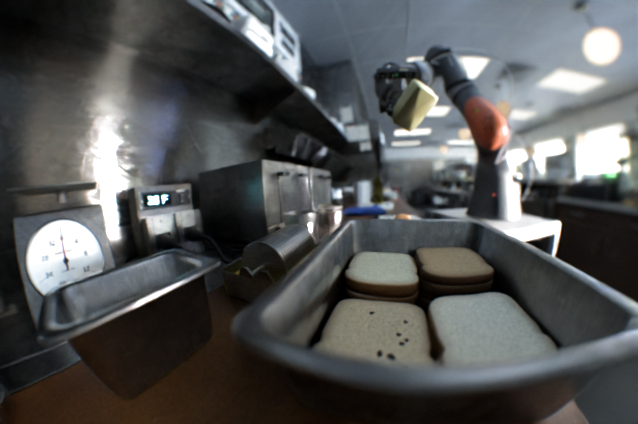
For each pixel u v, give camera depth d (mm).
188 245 423
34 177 158
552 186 991
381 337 137
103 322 68
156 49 377
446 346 96
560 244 718
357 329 154
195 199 659
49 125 174
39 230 106
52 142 191
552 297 61
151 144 477
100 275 114
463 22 878
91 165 303
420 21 1062
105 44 242
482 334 90
